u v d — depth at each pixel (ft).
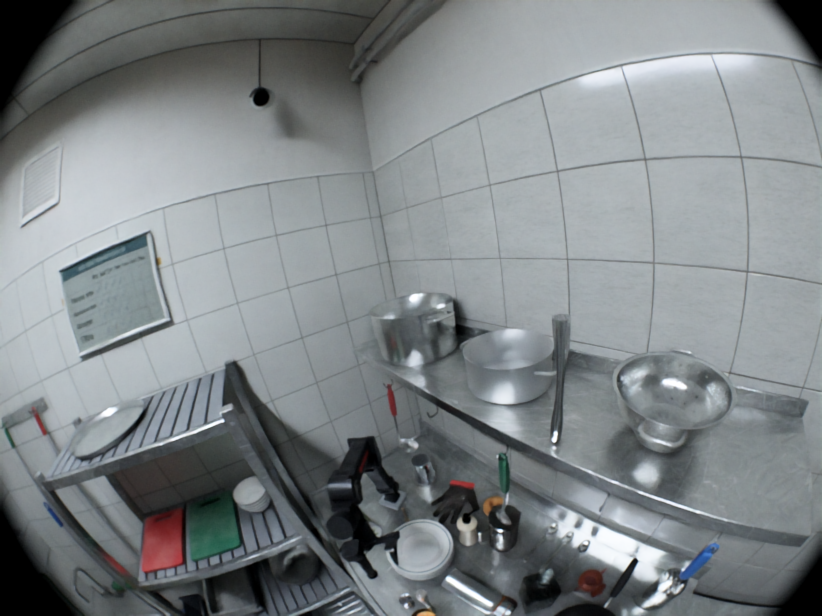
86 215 1.429
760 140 0.533
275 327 3.126
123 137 1.524
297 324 3.297
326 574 2.718
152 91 1.572
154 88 1.574
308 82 2.807
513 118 1.823
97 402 1.659
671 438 0.850
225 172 2.482
